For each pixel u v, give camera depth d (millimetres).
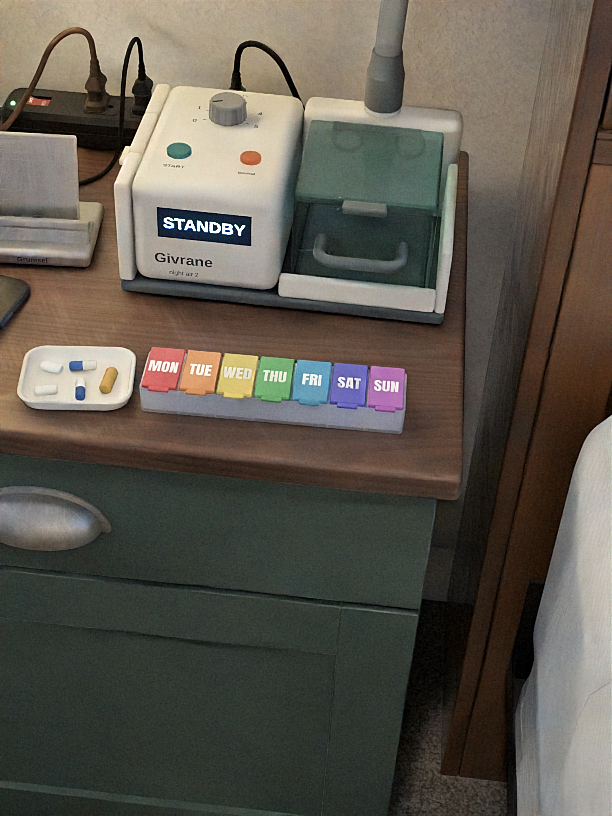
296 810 1213
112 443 891
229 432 903
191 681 1096
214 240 967
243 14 1149
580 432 1085
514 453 1109
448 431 913
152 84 1151
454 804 1415
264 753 1156
